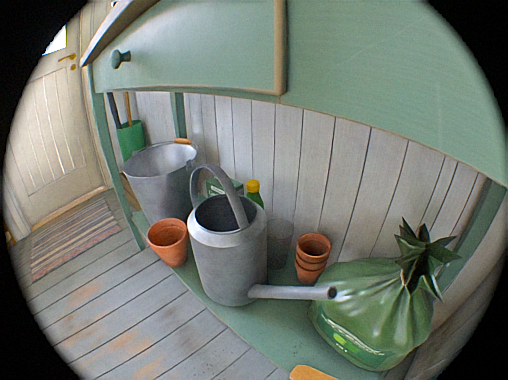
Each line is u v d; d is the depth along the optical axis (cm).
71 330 55.5
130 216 88.3
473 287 36.7
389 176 48.5
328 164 59.8
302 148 63.6
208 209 59.5
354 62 9.3
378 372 36.7
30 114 82.3
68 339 51.4
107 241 101.9
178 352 59.8
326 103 11.5
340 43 9.2
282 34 10.4
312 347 46.1
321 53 10.2
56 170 113.7
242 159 83.7
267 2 9.5
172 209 75.5
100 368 46.5
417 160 41.7
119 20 18.7
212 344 63.8
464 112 6.3
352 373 38.2
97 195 138.7
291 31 10.6
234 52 12.8
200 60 15.3
